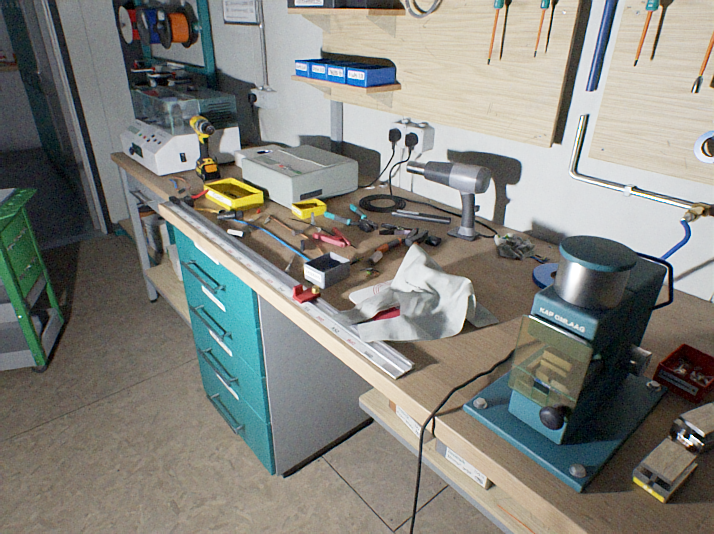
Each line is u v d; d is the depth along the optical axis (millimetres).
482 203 1467
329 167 1551
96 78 3072
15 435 1838
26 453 1764
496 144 1365
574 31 1067
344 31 1625
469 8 1240
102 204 3376
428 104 1443
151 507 1579
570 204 1248
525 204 1352
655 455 640
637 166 1045
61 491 1627
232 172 2025
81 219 3716
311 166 1557
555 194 1272
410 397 792
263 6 2036
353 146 1860
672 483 623
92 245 3313
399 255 1246
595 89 1114
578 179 1189
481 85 1283
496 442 710
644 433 726
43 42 2939
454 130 1464
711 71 894
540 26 1075
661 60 950
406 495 1629
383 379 836
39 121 4677
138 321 2517
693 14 888
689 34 902
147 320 2526
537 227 1345
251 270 1165
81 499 1601
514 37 1171
